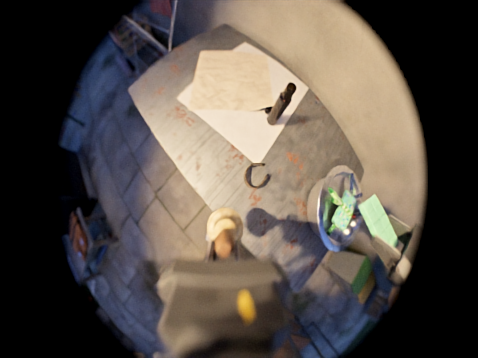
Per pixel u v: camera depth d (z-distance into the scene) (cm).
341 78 37.0
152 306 95.2
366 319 127.5
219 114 44.0
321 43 32.2
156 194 110.8
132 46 92.2
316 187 41.1
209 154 42.3
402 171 30.5
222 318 5.3
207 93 44.2
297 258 42.6
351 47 23.7
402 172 30.7
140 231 104.4
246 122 44.9
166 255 106.0
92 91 104.0
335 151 49.2
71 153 67.0
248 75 47.1
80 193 68.1
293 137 46.7
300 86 50.3
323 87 47.9
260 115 45.9
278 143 45.7
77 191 64.4
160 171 113.1
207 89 44.4
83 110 99.2
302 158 46.4
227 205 41.5
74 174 66.0
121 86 113.4
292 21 32.5
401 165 30.1
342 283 110.1
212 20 55.8
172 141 41.2
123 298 88.7
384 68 17.8
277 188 44.0
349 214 29.9
